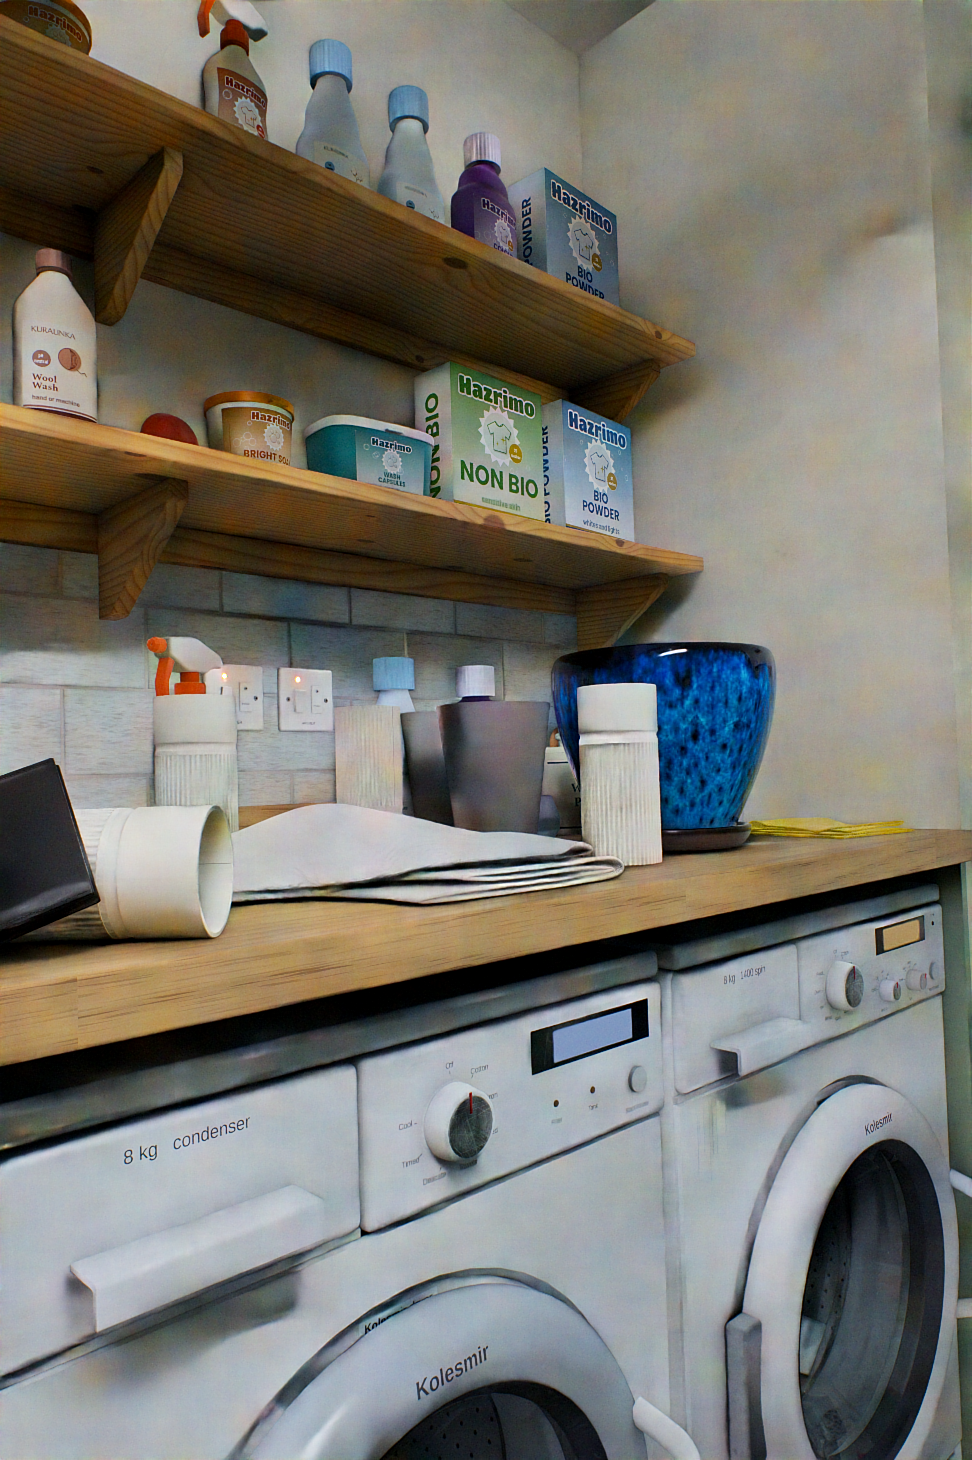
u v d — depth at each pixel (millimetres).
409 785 1309
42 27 995
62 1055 613
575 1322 760
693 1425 916
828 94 1497
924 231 1393
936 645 1378
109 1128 560
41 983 491
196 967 547
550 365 1647
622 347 1585
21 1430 521
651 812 992
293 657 1365
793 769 1532
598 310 1458
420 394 1406
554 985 810
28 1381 526
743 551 1597
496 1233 758
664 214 1711
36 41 911
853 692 1464
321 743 1390
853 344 1466
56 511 1133
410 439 1281
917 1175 1191
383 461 1253
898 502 1417
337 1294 658
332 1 1464
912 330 1404
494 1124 754
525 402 1474
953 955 1332
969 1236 1315
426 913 686
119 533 1120
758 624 1577
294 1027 665
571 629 1765
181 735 965
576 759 1138
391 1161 686
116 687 1193
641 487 1744
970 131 1501
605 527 1587
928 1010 1302
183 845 578
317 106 1262
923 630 1391
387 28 1535
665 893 842
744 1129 995
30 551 1131
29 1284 521
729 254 1618
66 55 929
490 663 1623
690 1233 926
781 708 1547
